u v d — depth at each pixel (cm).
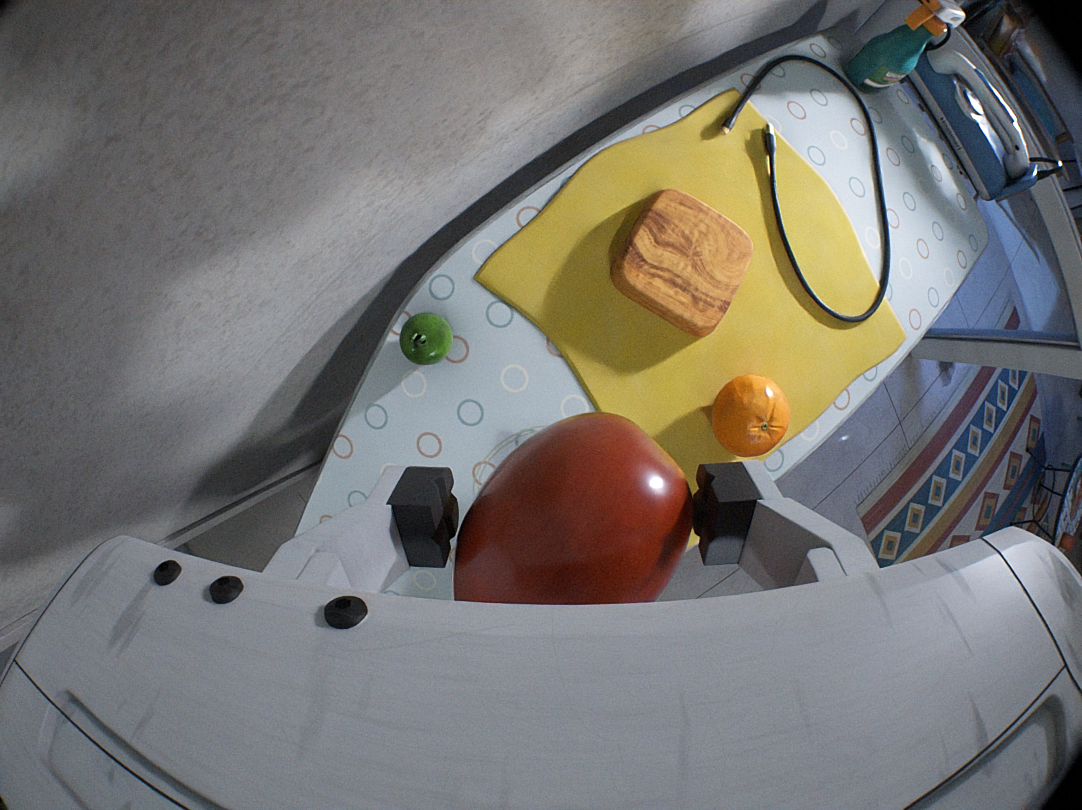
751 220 35.0
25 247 8.1
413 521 8.9
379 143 23.3
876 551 120.3
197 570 5.6
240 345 33.0
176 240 17.2
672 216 33.9
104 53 5.1
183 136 12.0
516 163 39.1
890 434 114.6
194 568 5.6
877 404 114.0
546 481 8.5
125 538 6.2
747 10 26.2
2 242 6.5
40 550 22.5
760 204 34.6
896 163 30.9
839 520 121.0
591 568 7.7
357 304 45.4
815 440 37.3
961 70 17.3
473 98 24.6
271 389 47.2
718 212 33.4
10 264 7.7
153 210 14.0
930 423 111.4
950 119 25.3
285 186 20.8
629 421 9.7
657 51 29.7
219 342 29.7
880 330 34.6
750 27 30.5
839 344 35.6
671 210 33.8
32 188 6.6
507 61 22.3
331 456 42.8
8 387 11.3
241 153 15.8
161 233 15.8
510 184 43.2
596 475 8.3
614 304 37.8
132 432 27.6
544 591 7.8
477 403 40.4
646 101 40.8
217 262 21.8
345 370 63.7
